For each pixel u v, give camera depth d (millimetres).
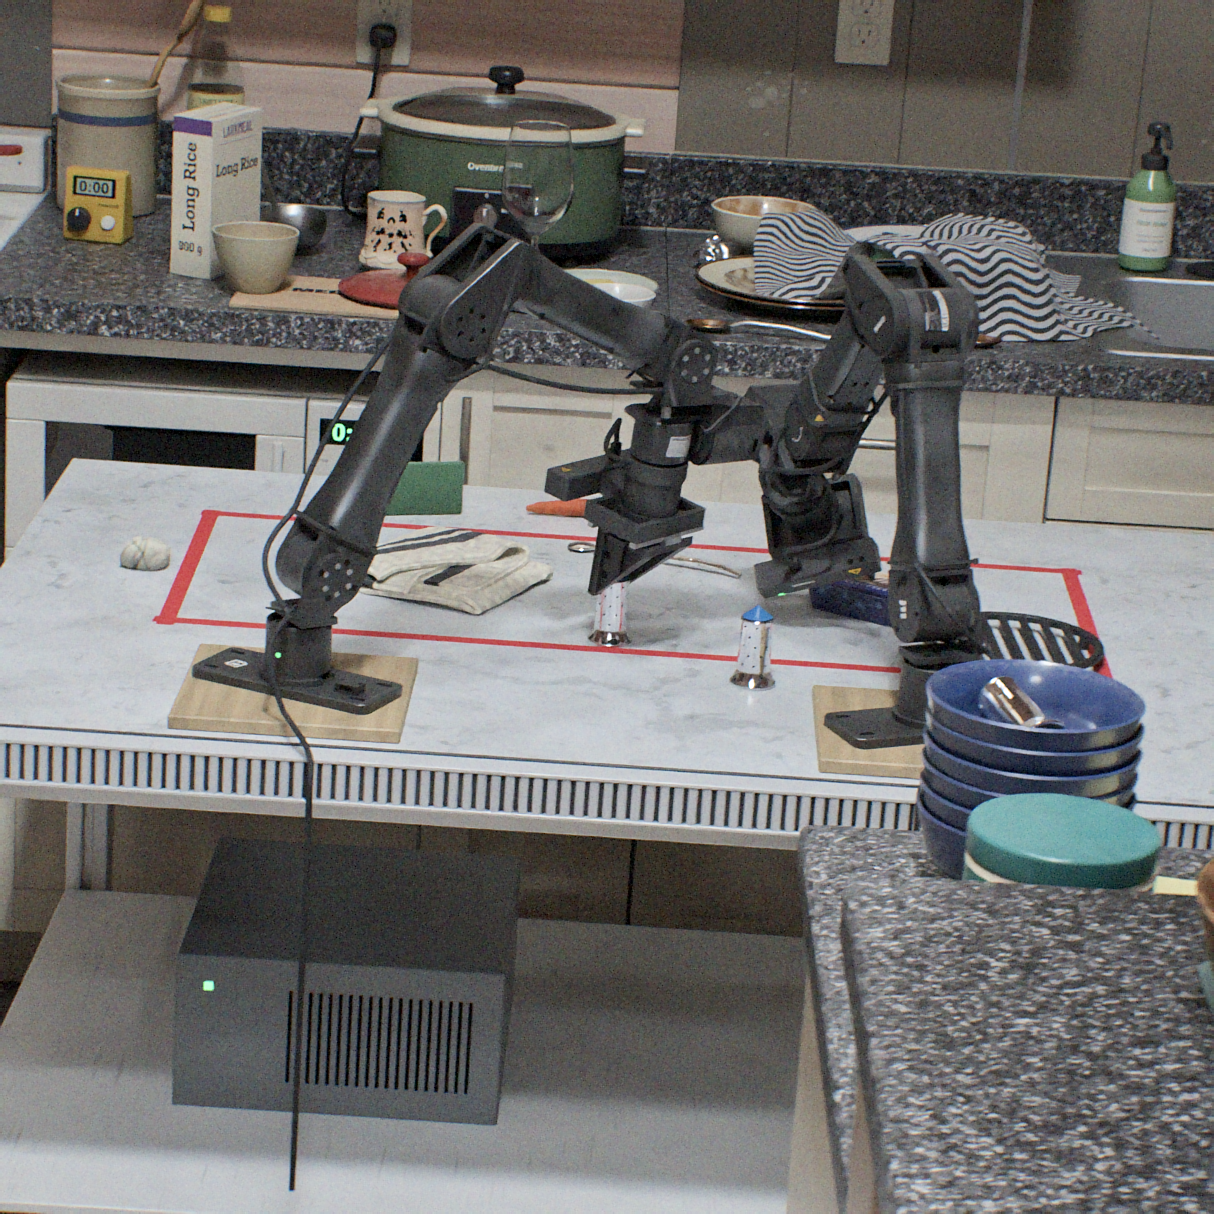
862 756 3150
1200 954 1868
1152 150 4464
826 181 4562
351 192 4572
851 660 3453
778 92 4540
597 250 4343
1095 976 1830
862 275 3211
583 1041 3759
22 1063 3629
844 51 4517
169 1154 3454
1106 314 4234
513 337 4000
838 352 3304
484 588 3548
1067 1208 1579
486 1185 3431
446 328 3154
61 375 4109
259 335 4002
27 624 3403
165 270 4172
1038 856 2028
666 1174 3476
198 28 4529
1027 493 4090
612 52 4533
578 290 3232
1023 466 4080
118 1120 3518
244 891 3665
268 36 4531
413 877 3728
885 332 3174
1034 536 3913
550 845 4241
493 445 4085
